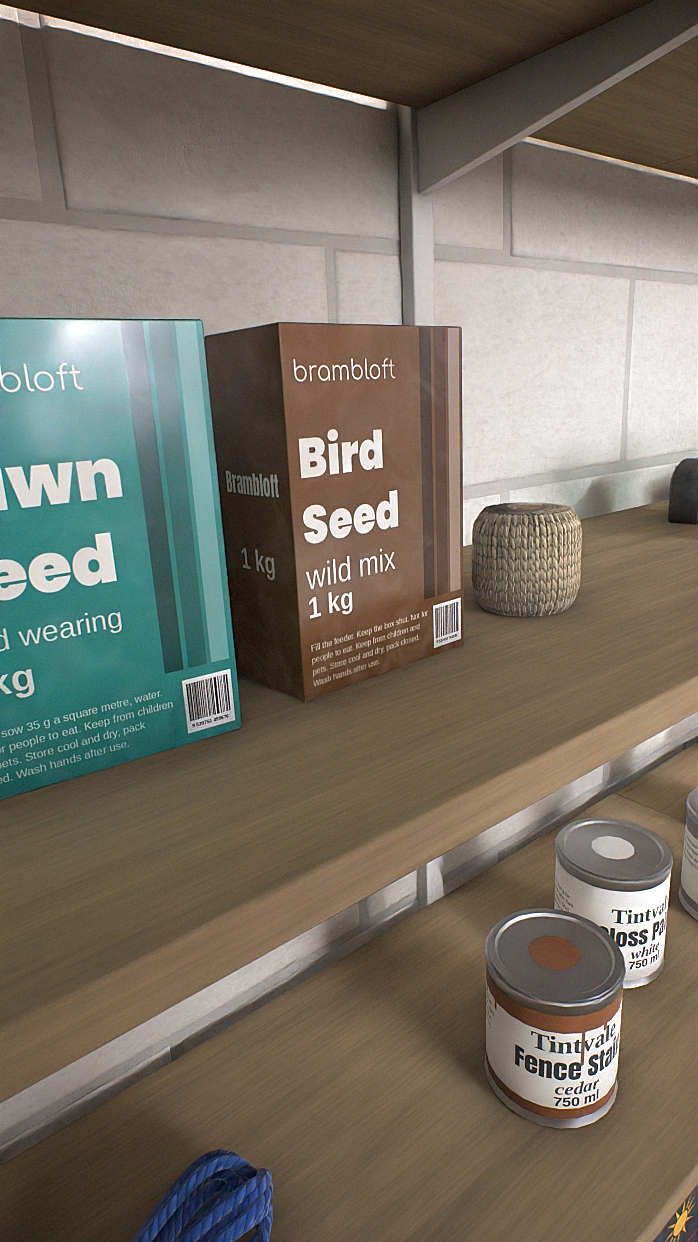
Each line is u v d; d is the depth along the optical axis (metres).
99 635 0.316
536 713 0.364
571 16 0.484
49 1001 0.202
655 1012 0.686
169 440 0.315
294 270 0.607
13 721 0.304
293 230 0.602
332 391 0.364
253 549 0.395
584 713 0.361
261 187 0.577
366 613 0.406
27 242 0.484
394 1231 0.518
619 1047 0.651
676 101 0.641
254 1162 0.570
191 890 0.245
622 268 0.875
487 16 0.478
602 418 0.903
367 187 0.636
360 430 0.380
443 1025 0.684
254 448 0.373
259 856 0.261
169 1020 0.676
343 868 0.259
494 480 0.807
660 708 0.379
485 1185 0.544
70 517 0.299
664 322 0.947
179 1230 0.511
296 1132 0.591
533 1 0.462
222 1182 0.532
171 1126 0.602
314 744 0.343
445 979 0.737
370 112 0.624
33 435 0.286
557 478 0.876
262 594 0.398
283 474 0.360
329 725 0.363
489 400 0.777
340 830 0.274
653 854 0.716
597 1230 0.512
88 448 0.298
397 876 0.278
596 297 0.852
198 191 0.547
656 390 0.965
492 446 0.793
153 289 0.540
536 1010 0.559
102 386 0.295
